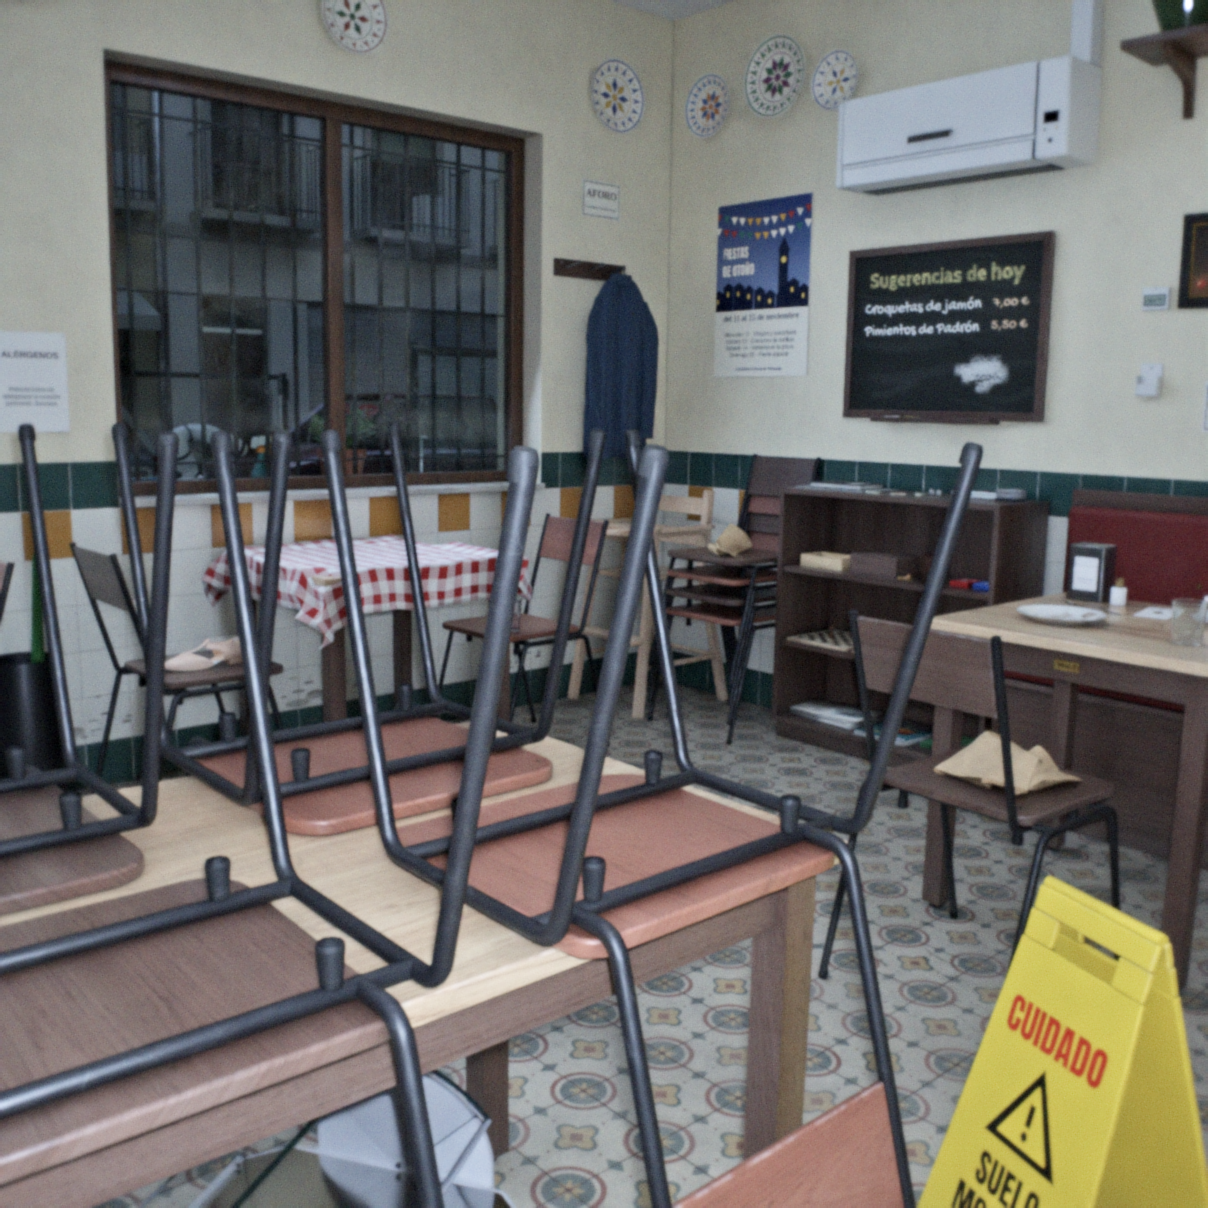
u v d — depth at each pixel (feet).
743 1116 6.688
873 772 4.114
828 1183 3.739
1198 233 11.137
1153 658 7.902
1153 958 4.549
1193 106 11.053
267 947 3.308
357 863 4.108
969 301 13.088
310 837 4.347
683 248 16.432
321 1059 2.809
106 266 11.633
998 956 8.722
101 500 11.909
